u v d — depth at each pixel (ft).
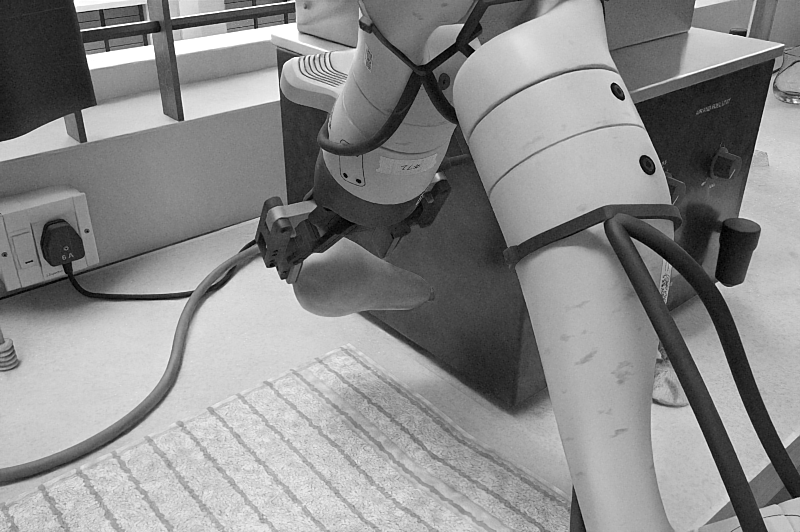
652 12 2.460
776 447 0.978
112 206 3.049
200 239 3.304
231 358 2.547
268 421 2.246
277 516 1.931
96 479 2.039
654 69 2.213
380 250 2.094
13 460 2.125
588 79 0.986
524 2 1.161
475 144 1.056
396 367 2.509
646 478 0.926
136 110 3.230
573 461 0.929
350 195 1.591
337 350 2.560
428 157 1.490
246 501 1.974
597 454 0.900
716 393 2.397
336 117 1.508
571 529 1.008
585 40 1.017
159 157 3.103
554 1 1.091
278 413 2.277
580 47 1.005
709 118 2.375
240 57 3.721
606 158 0.952
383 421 2.249
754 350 2.602
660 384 2.346
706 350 2.600
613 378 0.920
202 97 3.398
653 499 0.924
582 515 0.947
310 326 2.718
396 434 2.200
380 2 1.136
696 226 2.596
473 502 1.976
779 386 2.430
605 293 0.926
